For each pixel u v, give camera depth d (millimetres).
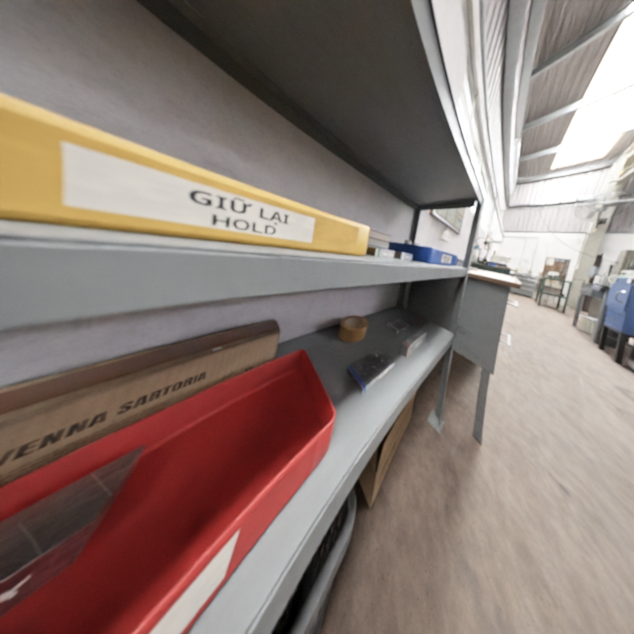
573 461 776
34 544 204
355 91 325
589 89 3638
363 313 736
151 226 110
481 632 442
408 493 547
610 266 4574
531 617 474
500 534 541
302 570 218
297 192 443
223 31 309
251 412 302
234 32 304
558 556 553
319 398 308
